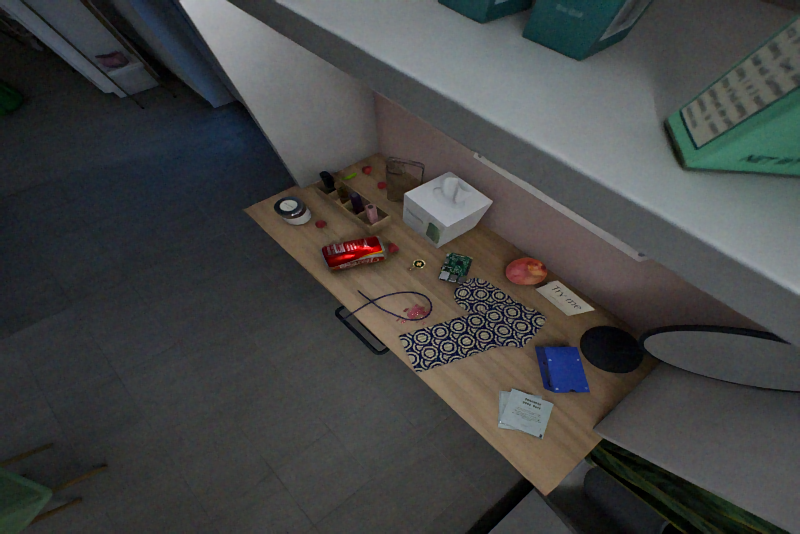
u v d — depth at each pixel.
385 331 0.448
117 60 1.574
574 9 0.113
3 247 1.367
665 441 0.310
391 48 0.128
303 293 1.287
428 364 0.424
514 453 0.380
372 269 0.494
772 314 0.090
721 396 0.317
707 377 0.325
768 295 0.086
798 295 0.081
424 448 1.035
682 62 0.127
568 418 0.399
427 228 0.472
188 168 1.598
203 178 1.568
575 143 0.104
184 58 1.513
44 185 1.532
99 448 1.022
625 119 0.110
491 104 0.113
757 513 0.217
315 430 1.055
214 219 1.453
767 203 0.093
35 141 1.672
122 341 1.185
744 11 0.147
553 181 0.111
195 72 1.595
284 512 0.951
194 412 1.076
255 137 1.711
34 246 1.373
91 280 1.300
